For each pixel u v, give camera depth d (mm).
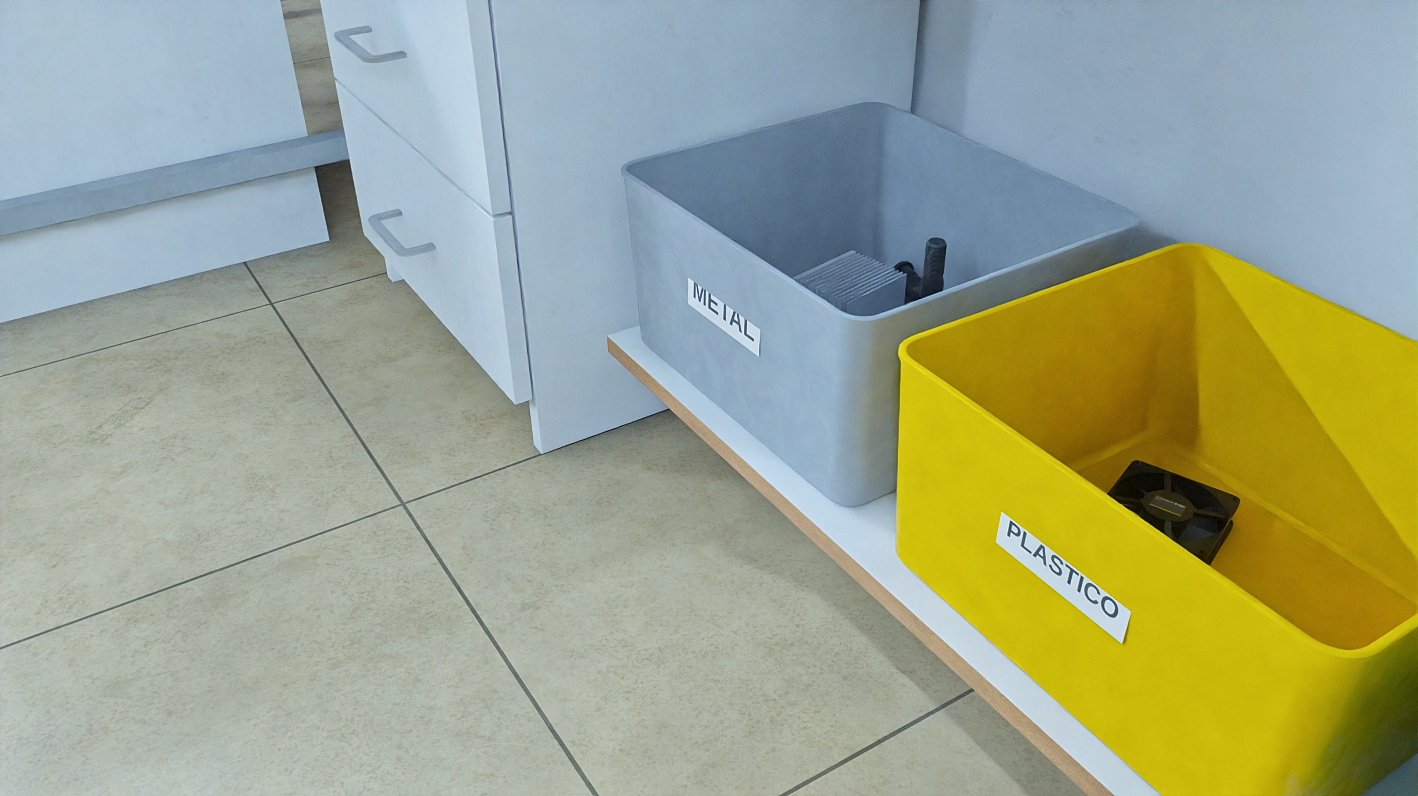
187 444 1153
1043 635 702
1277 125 865
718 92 1052
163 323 1353
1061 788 808
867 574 819
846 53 1112
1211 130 914
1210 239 946
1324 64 820
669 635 933
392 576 992
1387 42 778
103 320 1360
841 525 859
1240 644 565
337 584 984
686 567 1000
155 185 1338
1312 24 819
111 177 1333
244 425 1180
